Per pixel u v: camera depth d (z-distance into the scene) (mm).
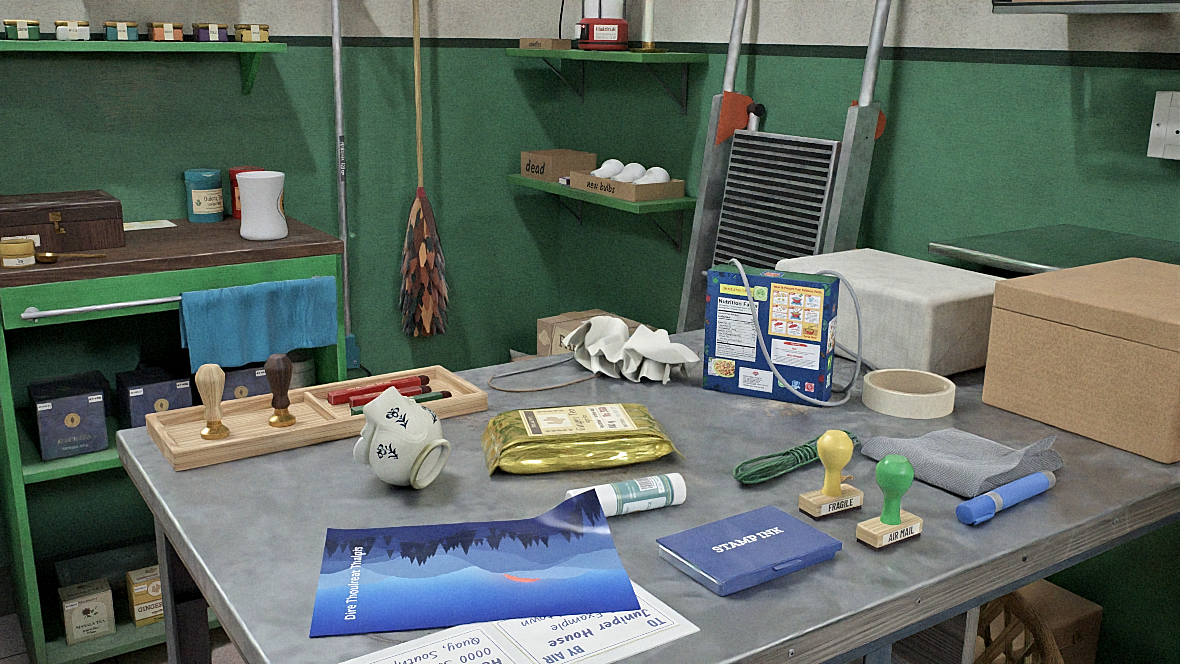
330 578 734
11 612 2232
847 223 1811
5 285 1730
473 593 716
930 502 872
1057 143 1579
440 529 809
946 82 1726
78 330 2181
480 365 2734
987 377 1102
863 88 1774
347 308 2439
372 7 2369
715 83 2192
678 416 1061
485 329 2718
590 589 721
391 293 2551
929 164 1775
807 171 1879
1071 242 1405
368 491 876
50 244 1869
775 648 668
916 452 932
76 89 2081
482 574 742
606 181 2300
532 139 2670
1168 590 1528
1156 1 1271
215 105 2231
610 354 1174
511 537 798
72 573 2172
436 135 2523
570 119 2661
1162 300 1009
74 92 2080
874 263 1304
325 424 976
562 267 2787
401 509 844
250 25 2138
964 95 1701
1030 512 857
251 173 2048
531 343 2806
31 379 2153
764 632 678
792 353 1089
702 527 791
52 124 2071
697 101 2247
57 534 2249
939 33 1725
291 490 876
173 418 1000
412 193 2523
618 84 2473
